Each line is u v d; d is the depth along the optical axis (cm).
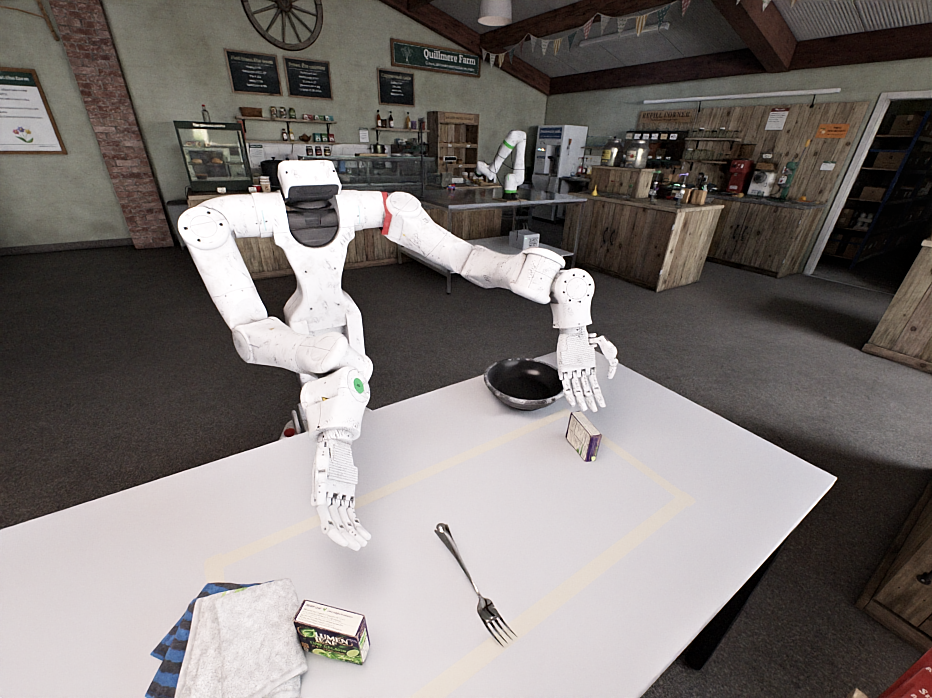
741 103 537.4
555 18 545.7
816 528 164.8
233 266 86.7
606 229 469.1
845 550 155.8
